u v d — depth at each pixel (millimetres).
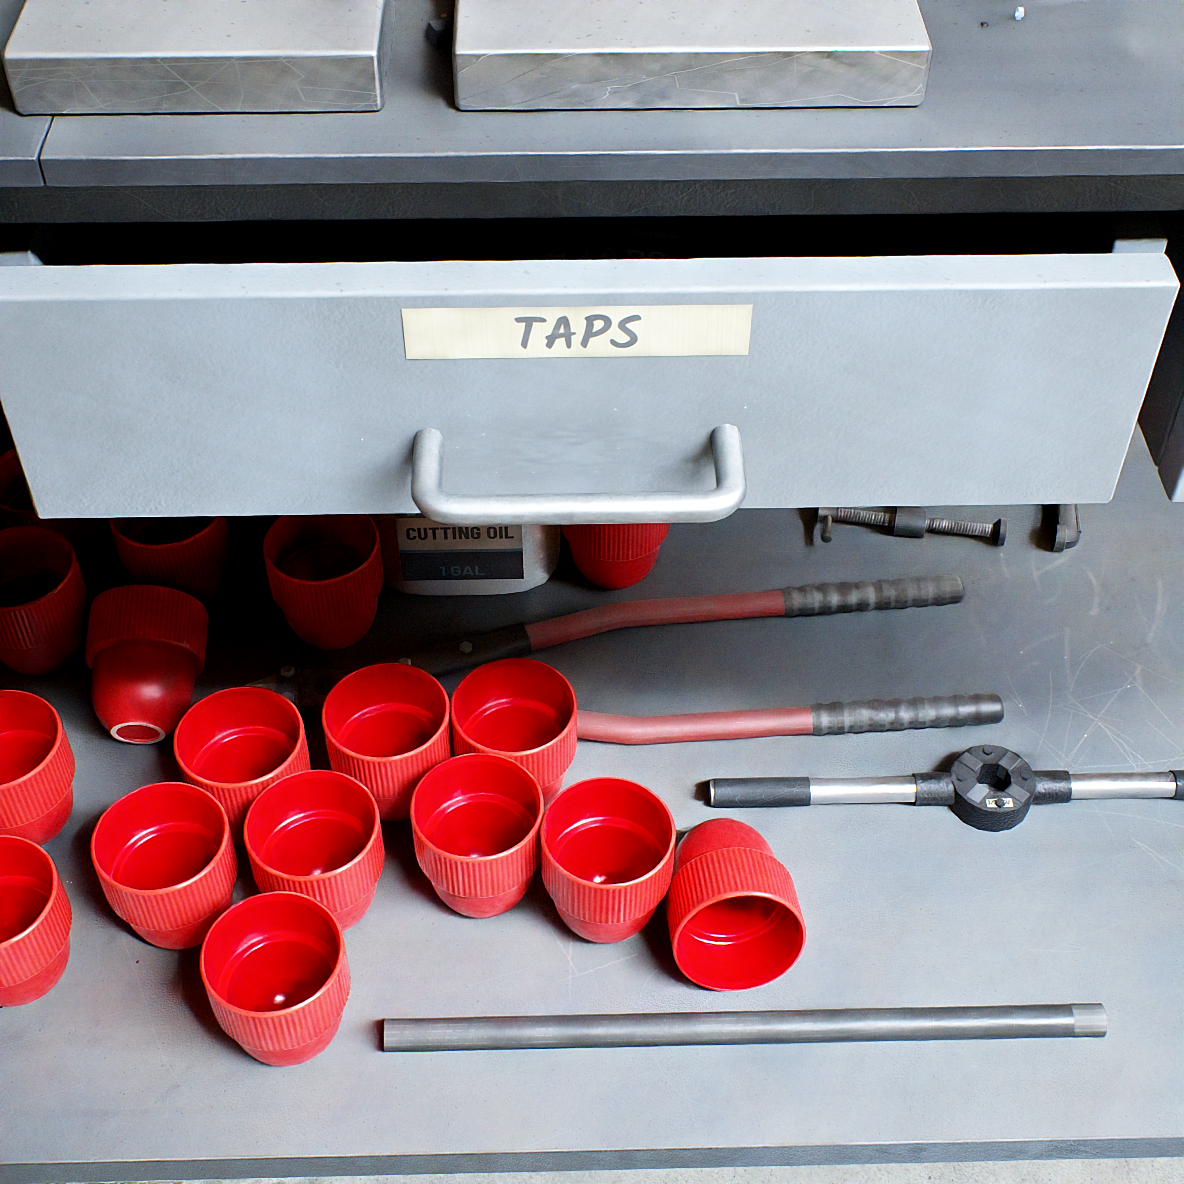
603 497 538
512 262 531
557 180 474
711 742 1237
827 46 469
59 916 1037
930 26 516
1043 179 524
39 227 539
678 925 1051
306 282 523
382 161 468
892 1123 1034
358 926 1128
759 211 530
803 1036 1057
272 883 1050
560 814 1090
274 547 1253
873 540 1382
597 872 1140
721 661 1291
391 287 521
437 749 1121
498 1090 1047
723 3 485
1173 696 1269
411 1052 1065
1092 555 1372
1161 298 529
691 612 1303
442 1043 1053
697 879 1061
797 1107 1040
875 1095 1046
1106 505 1412
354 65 468
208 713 1141
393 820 1167
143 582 1266
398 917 1133
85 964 1107
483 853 1153
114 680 1189
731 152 469
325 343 533
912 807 1197
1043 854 1170
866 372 548
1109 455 578
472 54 467
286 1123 1032
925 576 1354
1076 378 552
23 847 1055
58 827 1151
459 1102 1042
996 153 471
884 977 1103
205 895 1052
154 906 1038
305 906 1030
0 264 531
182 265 529
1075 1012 1062
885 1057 1064
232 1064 1058
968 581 1351
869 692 1270
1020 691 1272
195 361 537
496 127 475
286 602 1234
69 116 478
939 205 530
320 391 548
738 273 527
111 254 572
